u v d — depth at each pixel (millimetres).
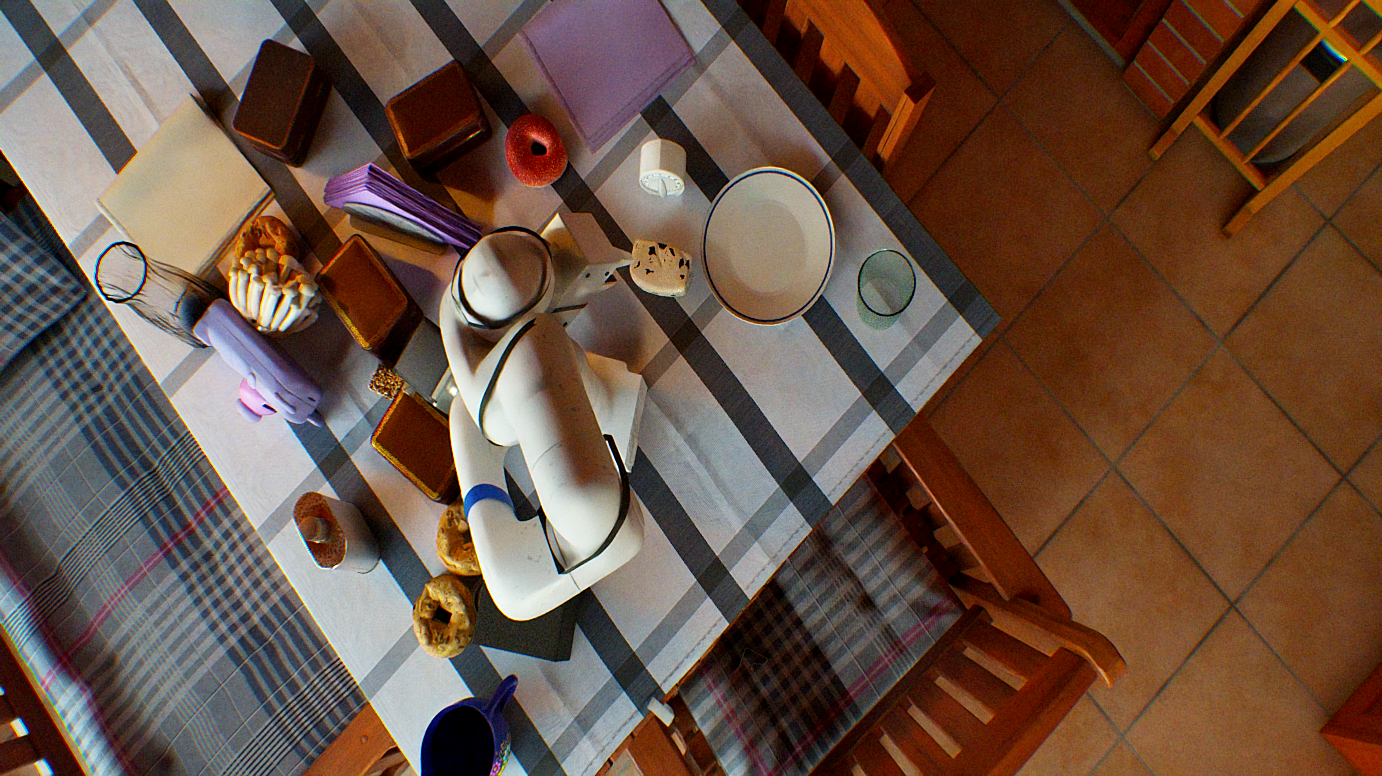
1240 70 2072
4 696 1642
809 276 1396
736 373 1393
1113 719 2020
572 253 1100
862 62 1398
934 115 2244
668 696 1334
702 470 1376
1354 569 2028
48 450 1779
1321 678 2002
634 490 1379
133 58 1544
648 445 1387
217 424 1441
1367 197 2139
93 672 1724
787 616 1615
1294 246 2135
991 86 2243
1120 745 2012
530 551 996
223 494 1753
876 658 1594
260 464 1427
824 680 1597
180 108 1506
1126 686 2028
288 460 1425
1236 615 2032
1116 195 2182
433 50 1507
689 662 1337
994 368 2146
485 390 988
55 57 1554
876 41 1355
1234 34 1988
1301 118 1969
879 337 1384
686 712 1674
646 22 1483
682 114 1459
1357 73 1813
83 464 1763
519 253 1021
